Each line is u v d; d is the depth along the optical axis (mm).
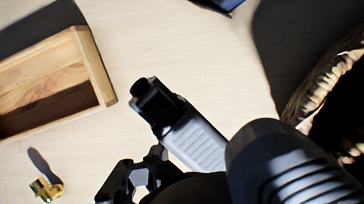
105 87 547
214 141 247
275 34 478
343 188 82
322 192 81
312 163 81
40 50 566
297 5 461
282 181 80
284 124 92
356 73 445
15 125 647
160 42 533
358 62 430
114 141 599
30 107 626
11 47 624
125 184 208
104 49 566
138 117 574
